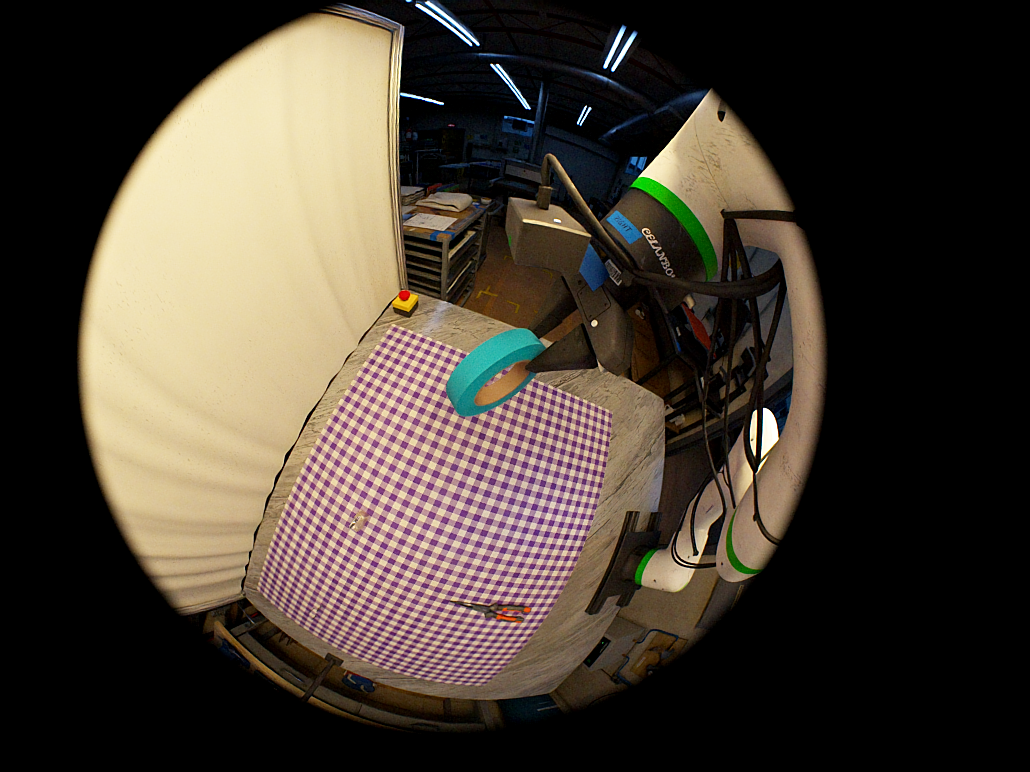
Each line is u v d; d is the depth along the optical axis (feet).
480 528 1.363
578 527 1.310
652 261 0.275
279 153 0.443
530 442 1.785
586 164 12.453
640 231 0.270
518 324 6.223
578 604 0.753
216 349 0.669
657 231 0.234
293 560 0.904
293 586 0.701
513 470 1.646
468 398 0.726
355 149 0.895
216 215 0.350
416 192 4.003
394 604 0.861
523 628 0.669
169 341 0.311
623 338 0.410
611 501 1.416
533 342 0.666
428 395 1.977
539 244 0.347
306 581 0.800
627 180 9.157
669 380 4.814
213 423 0.683
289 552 0.944
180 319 0.367
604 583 0.822
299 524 1.156
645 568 0.581
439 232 3.115
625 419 1.913
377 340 2.267
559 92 3.990
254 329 0.922
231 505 0.720
